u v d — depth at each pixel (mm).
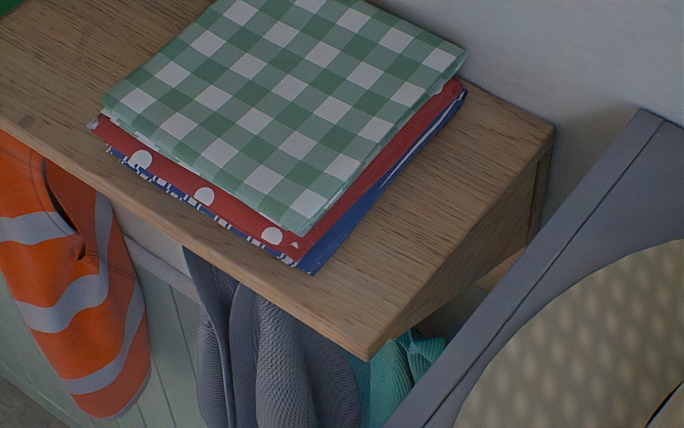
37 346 2393
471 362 720
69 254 1542
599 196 790
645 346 709
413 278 829
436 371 717
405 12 932
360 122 847
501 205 896
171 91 871
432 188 875
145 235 1611
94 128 882
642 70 813
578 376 701
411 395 708
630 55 810
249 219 818
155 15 995
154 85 873
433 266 835
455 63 878
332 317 813
